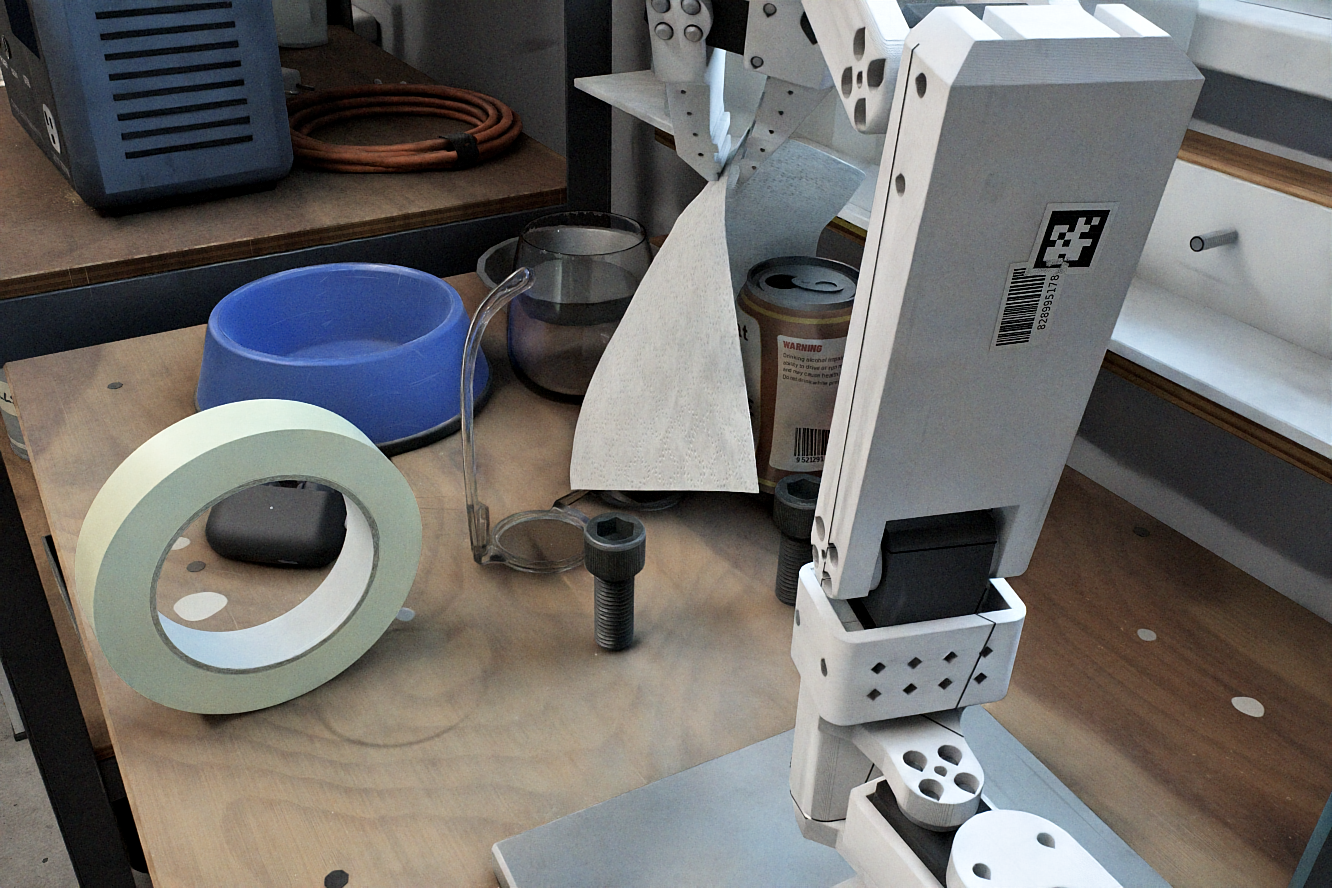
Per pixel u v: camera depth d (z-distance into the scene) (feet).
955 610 0.978
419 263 2.630
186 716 1.415
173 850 1.245
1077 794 1.354
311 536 1.630
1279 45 1.412
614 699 1.464
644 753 1.387
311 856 1.245
